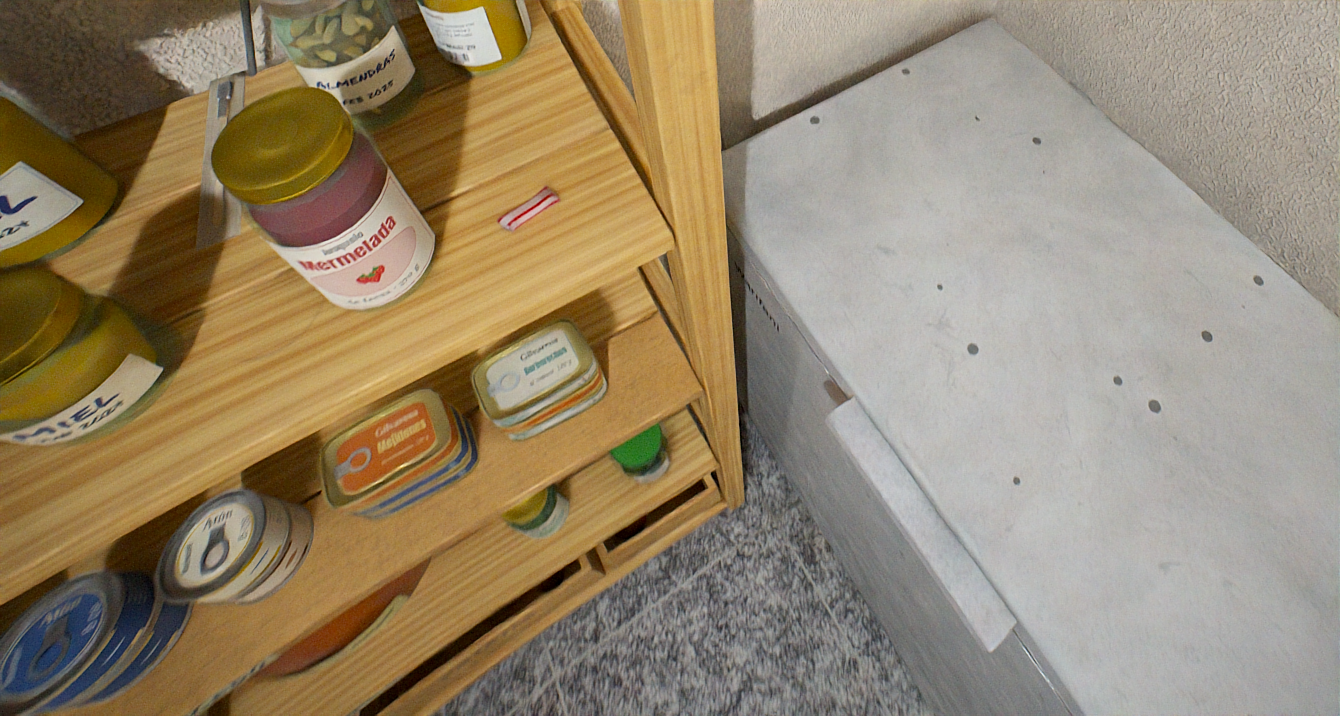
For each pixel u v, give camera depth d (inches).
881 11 38.82
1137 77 38.70
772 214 30.25
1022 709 23.44
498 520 32.20
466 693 39.31
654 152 14.48
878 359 25.71
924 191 31.52
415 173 16.66
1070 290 28.08
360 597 19.43
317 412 12.38
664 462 32.64
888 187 31.60
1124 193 31.82
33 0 15.01
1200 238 30.07
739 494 45.11
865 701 40.16
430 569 30.38
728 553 46.08
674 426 36.47
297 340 13.32
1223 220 30.84
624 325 26.51
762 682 40.62
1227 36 32.71
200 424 12.00
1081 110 35.59
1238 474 22.67
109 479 11.30
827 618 43.40
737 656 41.56
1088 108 35.71
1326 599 20.06
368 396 13.01
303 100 11.94
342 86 15.91
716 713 39.38
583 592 41.34
